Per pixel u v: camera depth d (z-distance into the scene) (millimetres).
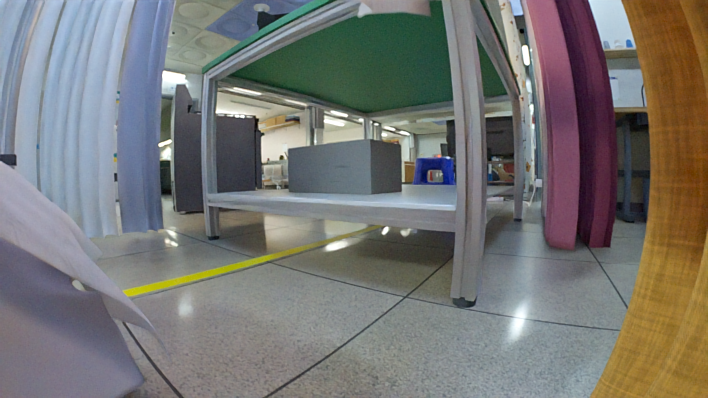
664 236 103
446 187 1334
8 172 223
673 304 95
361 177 869
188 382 270
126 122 1098
